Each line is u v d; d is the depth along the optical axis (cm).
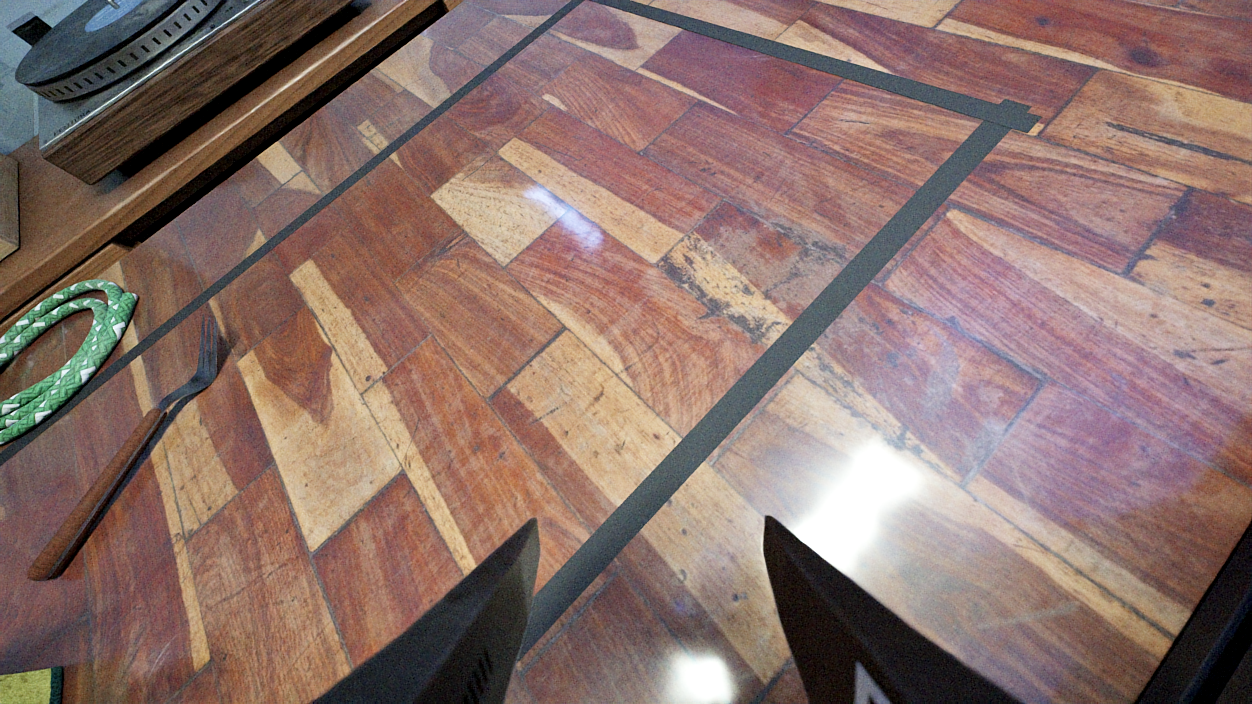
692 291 27.1
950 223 24.9
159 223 66.7
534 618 21.1
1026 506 18.4
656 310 27.1
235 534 27.4
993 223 24.2
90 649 26.4
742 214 28.7
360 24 60.0
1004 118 27.0
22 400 36.8
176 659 24.7
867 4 34.9
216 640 24.6
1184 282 20.7
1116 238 22.3
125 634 26.2
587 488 23.3
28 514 32.7
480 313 30.5
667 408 24.2
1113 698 15.4
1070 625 16.5
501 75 43.6
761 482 21.3
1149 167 23.5
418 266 34.2
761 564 19.8
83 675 25.7
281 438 30.0
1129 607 16.3
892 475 20.1
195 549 27.7
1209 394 18.6
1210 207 21.8
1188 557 16.5
